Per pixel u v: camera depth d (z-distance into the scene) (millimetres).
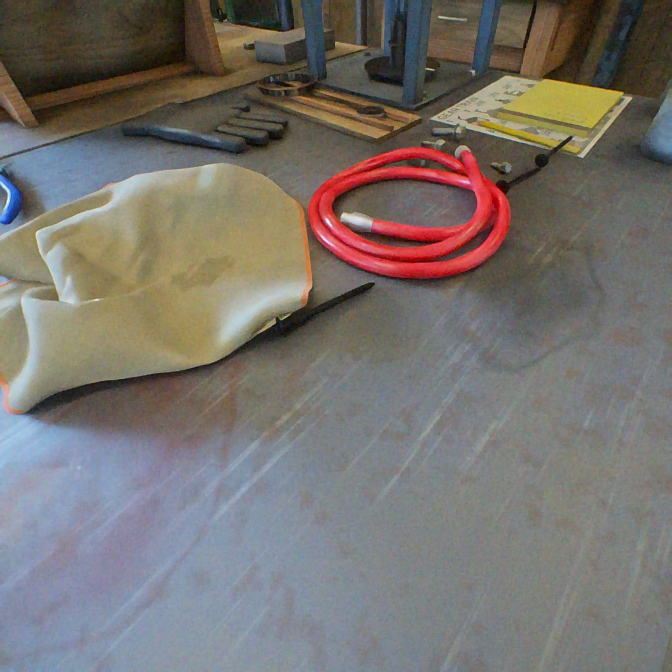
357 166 410
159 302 269
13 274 294
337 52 846
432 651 145
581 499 182
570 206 371
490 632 148
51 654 145
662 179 407
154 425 214
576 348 247
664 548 167
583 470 192
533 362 240
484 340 253
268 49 772
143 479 193
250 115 519
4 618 153
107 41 641
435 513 179
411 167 408
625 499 182
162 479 193
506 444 202
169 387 232
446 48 1724
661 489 185
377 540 172
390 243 332
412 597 157
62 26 576
